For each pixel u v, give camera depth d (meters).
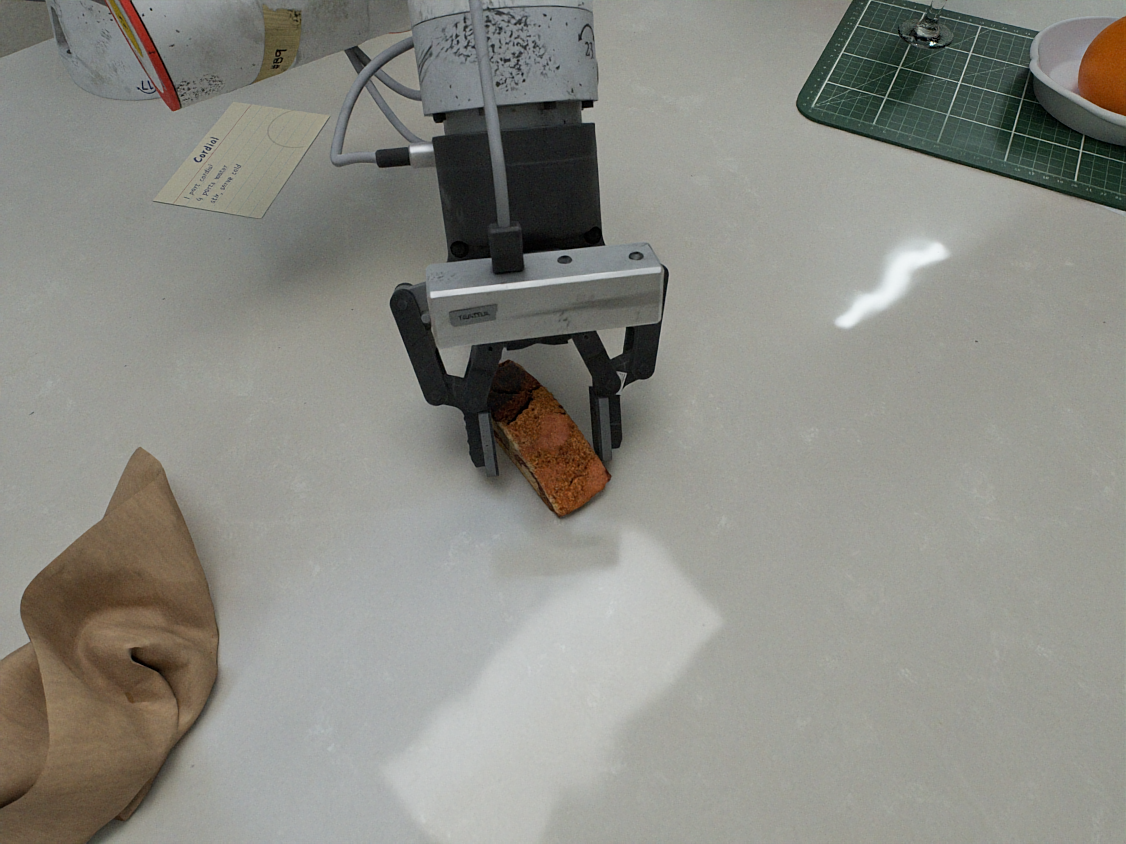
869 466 0.396
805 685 0.332
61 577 0.294
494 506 0.382
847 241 0.494
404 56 0.619
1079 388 0.426
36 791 0.256
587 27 0.295
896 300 0.464
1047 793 0.308
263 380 0.428
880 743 0.318
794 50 0.625
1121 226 0.503
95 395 0.421
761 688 0.331
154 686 0.311
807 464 0.397
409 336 0.341
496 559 0.366
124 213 0.508
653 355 0.362
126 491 0.350
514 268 0.268
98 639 0.304
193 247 0.490
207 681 0.320
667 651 0.340
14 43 1.663
